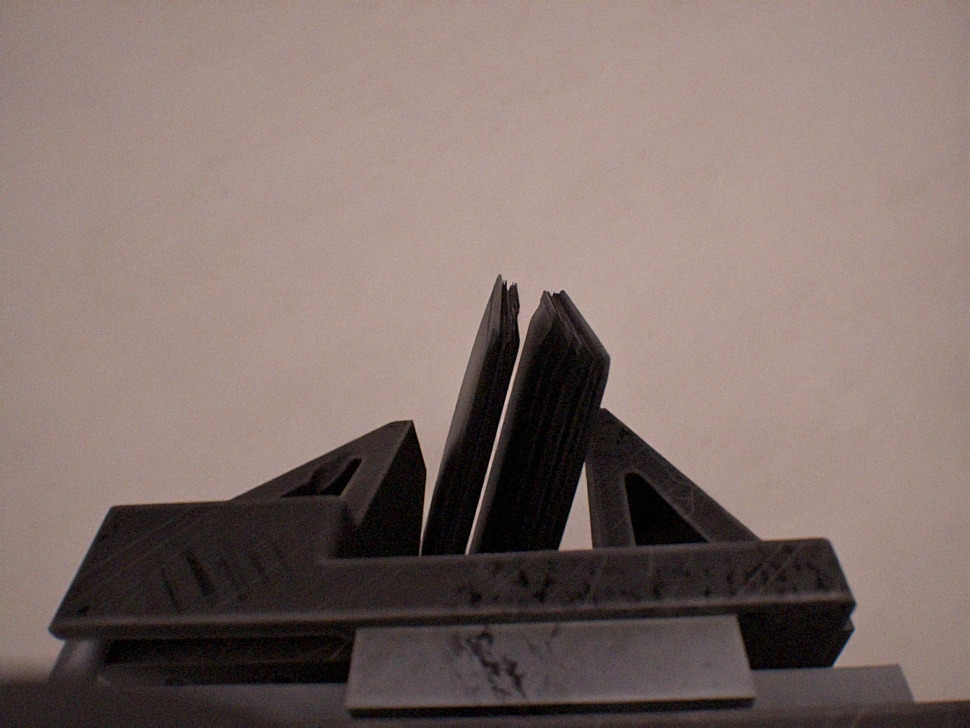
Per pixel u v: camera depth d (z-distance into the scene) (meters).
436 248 0.308
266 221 0.311
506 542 0.130
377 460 0.107
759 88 0.321
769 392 0.297
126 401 0.298
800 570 0.067
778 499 0.289
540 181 0.313
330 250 0.309
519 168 0.315
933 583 0.283
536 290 0.305
